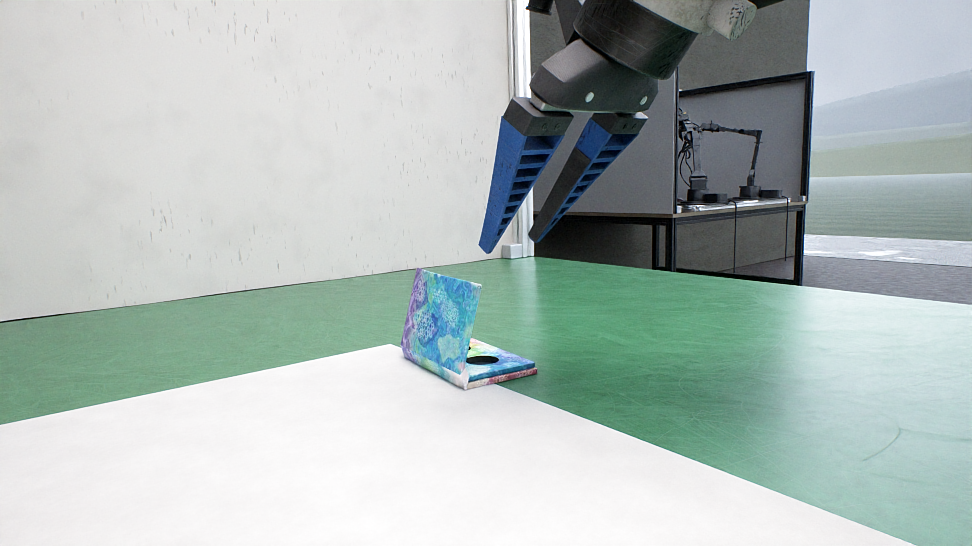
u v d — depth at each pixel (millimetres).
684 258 5917
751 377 446
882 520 259
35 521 280
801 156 4280
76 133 763
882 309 650
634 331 591
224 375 493
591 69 323
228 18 859
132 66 791
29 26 726
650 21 311
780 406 389
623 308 697
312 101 941
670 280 875
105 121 779
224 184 879
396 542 254
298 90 927
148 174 814
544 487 296
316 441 358
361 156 1000
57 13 740
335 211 980
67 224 768
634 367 479
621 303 725
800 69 6976
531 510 275
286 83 916
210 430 380
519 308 716
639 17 311
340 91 967
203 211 865
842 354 495
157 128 816
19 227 742
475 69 1124
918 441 333
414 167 1066
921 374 441
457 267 1084
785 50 6725
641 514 269
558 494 288
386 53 1013
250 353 557
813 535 249
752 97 4498
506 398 419
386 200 1038
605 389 431
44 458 347
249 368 510
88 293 788
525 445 343
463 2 1092
